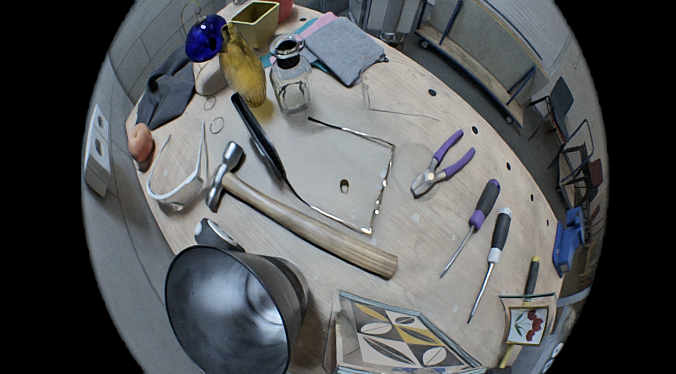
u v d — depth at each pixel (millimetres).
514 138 1547
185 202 289
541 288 301
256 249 297
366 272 302
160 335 96
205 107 358
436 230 329
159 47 518
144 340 59
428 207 339
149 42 424
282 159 340
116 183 175
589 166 812
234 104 259
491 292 301
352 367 100
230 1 790
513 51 1077
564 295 1063
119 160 220
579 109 1014
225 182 299
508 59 1201
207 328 132
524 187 375
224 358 115
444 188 351
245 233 301
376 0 1074
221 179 298
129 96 469
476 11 1069
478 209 326
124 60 297
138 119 319
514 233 339
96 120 74
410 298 294
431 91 412
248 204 315
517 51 1033
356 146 358
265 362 136
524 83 1128
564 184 1287
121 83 358
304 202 321
